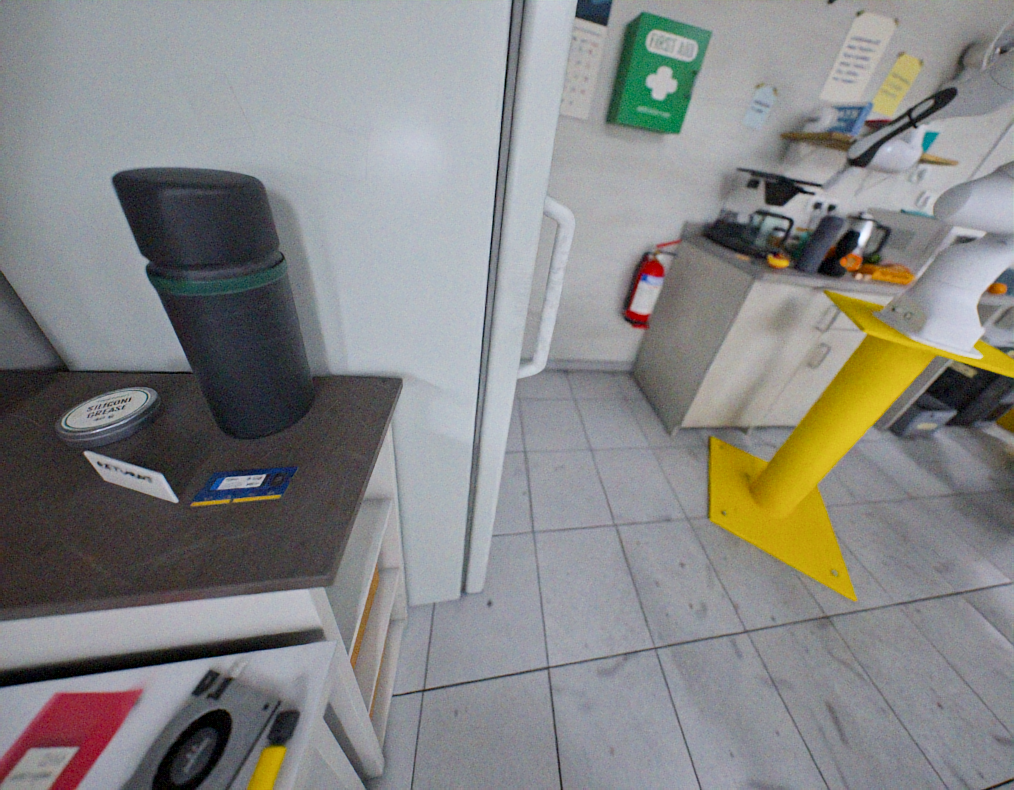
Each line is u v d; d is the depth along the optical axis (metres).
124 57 0.255
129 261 0.326
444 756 0.629
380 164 0.318
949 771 0.714
